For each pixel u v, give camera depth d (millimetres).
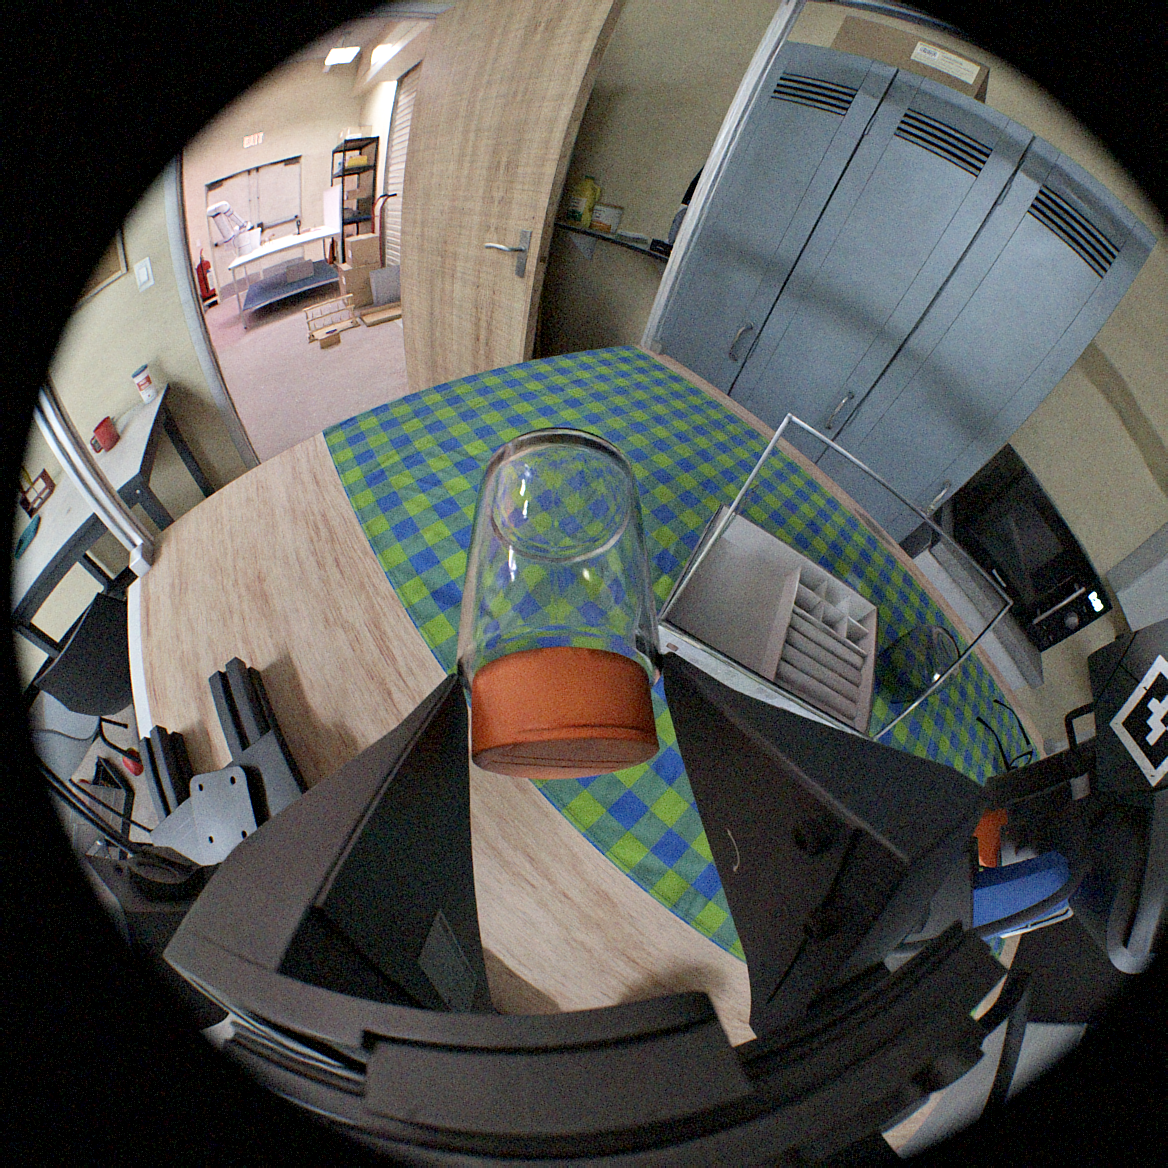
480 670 75
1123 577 492
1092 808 58
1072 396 490
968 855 83
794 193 470
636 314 1402
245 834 112
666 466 507
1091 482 544
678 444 547
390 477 362
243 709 162
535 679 68
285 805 142
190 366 501
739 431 632
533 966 170
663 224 1045
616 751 73
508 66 268
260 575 249
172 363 418
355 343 1912
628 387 607
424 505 357
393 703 250
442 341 1158
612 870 232
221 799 112
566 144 465
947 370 509
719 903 233
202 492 842
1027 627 649
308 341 1791
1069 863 51
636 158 875
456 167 576
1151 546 392
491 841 220
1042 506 519
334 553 294
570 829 243
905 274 451
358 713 234
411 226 811
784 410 830
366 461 363
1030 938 391
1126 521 473
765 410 865
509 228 695
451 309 1017
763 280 658
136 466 298
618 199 1058
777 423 863
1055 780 102
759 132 393
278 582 255
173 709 143
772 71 242
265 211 1524
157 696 135
